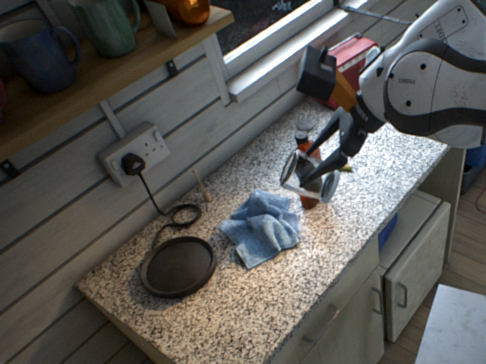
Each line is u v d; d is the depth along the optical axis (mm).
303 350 1129
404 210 1721
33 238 968
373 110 616
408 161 1290
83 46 856
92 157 1001
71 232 1035
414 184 1232
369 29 1674
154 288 1051
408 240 1629
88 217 1054
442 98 447
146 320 1015
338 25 1469
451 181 1763
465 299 1094
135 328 1003
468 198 2431
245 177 1291
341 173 1276
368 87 594
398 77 465
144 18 897
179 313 1021
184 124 1169
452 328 1048
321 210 1192
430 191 1875
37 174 920
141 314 1025
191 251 1111
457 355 1006
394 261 1588
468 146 569
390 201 1196
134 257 1132
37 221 960
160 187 1189
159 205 1211
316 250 1109
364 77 602
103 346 1256
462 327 1048
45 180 938
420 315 2007
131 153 1029
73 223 1029
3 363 1032
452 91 442
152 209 1197
